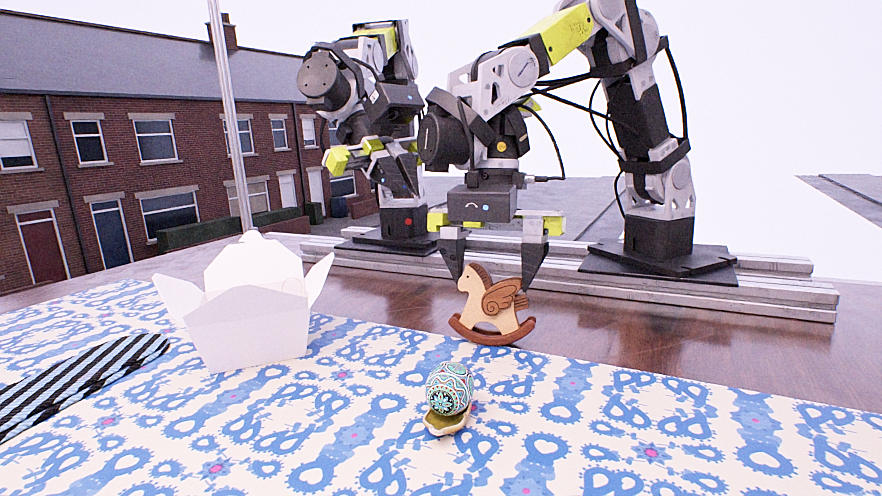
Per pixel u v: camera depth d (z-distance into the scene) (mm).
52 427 429
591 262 709
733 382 454
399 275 842
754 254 730
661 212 685
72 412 451
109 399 471
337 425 412
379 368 508
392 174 599
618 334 568
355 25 789
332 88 573
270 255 625
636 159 679
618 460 353
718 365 487
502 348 540
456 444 380
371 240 898
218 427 417
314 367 517
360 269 890
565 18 522
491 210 465
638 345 538
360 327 617
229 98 1188
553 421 403
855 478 325
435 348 548
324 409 437
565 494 323
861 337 532
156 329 643
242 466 366
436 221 566
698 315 612
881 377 451
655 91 611
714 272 637
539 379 470
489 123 523
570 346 543
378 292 758
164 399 467
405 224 879
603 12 536
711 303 626
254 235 628
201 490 343
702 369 480
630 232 715
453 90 542
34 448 400
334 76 571
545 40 515
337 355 542
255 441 395
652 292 658
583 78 638
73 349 592
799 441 364
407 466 357
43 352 587
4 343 620
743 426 385
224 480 352
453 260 564
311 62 583
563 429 392
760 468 338
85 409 456
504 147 524
